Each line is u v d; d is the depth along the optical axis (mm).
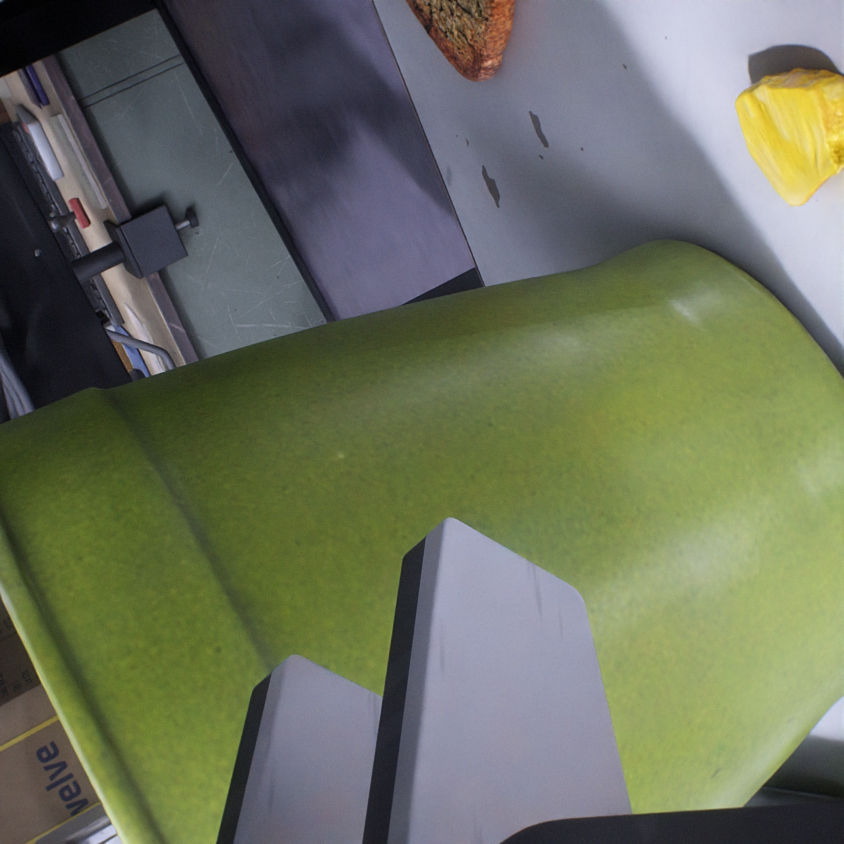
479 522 468
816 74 458
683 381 513
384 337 528
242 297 2230
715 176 551
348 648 444
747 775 521
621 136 603
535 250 746
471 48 670
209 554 451
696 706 488
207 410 497
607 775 153
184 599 441
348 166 1300
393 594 452
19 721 3638
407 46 769
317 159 1378
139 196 2145
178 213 2170
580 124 632
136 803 415
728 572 493
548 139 668
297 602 447
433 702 143
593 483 483
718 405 511
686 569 486
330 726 175
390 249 1307
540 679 156
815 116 454
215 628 437
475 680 149
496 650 154
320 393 499
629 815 95
